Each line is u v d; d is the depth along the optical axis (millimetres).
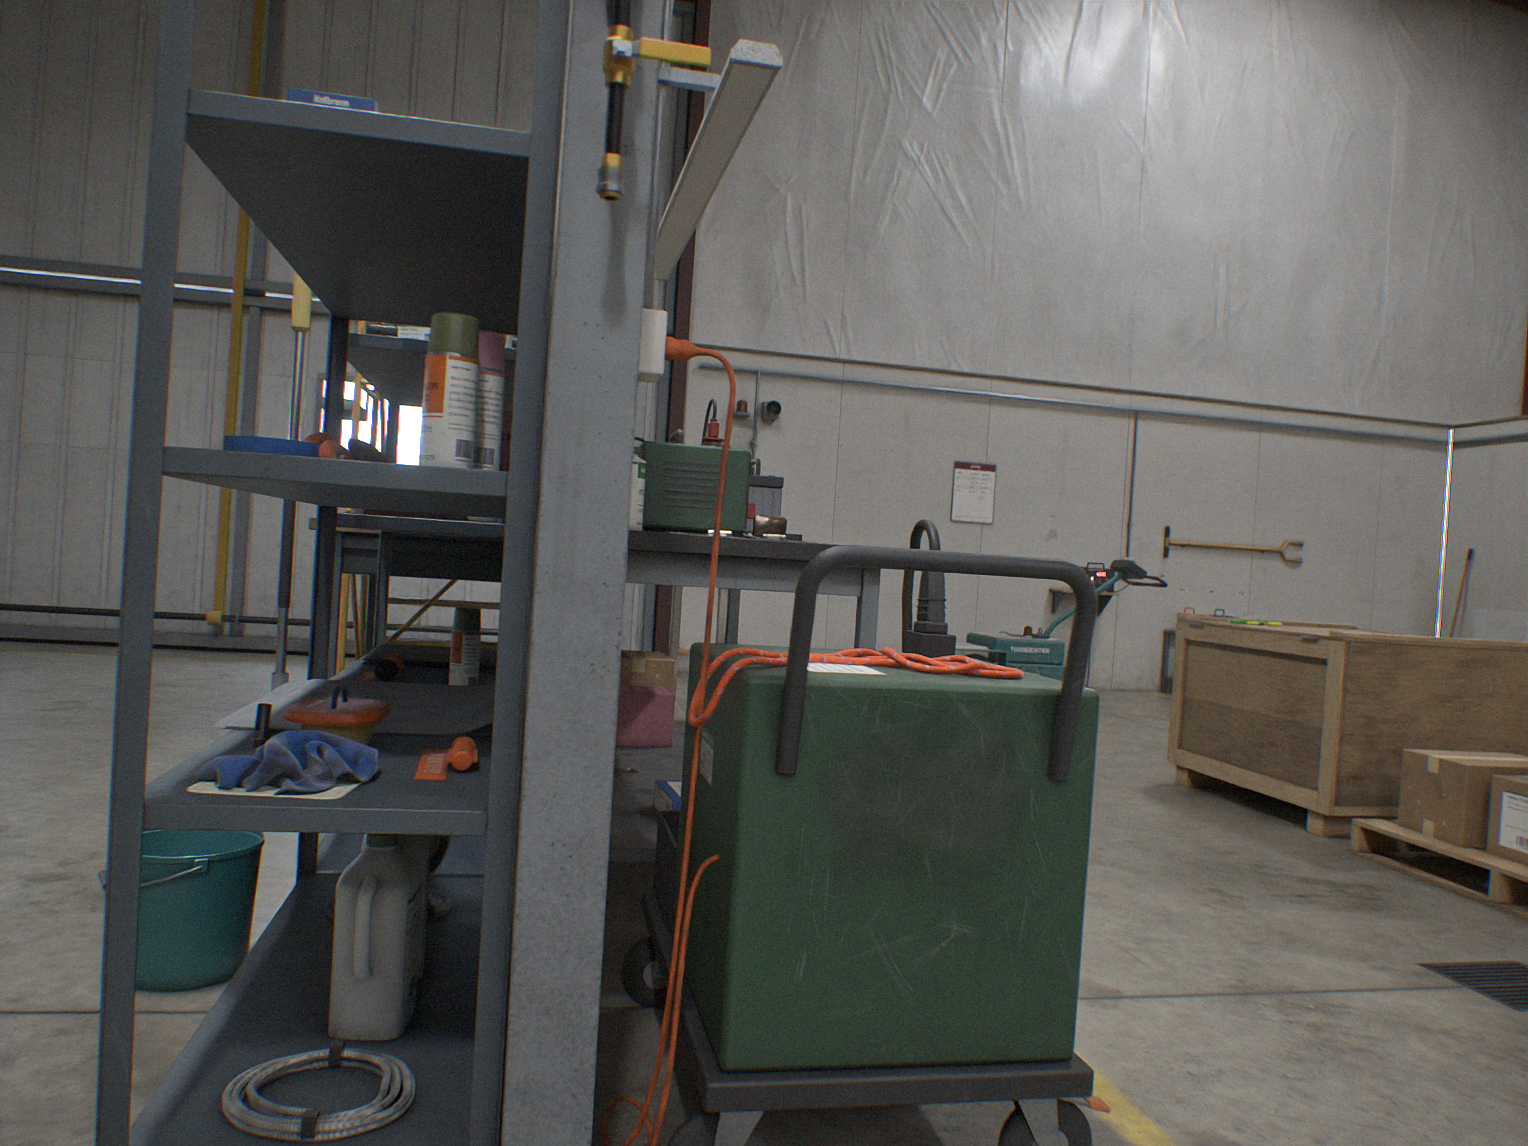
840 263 8843
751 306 8707
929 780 1516
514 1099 1314
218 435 7912
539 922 1315
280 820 1296
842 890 1495
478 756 1683
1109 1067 2054
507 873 1346
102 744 4374
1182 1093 1963
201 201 7852
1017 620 9156
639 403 8517
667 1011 1556
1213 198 9509
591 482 1316
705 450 2522
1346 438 9755
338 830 1309
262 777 1343
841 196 8835
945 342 9039
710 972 1578
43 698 5363
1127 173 9340
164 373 1255
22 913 2459
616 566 1325
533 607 1307
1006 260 9132
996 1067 1544
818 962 1490
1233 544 9547
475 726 1876
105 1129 1259
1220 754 4773
